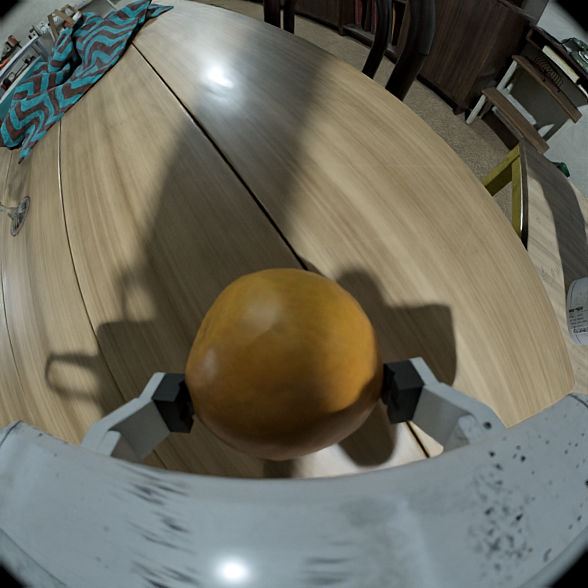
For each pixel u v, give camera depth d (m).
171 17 0.215
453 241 0.128
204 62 0.172
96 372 0.136
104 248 0.148
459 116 0.949
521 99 0.725
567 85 0.365
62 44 0.152
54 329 0.144
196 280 0.138
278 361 0.059
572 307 0.180
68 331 0.142
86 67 0.207
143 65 0.186
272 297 0.068
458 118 0.948
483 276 0.124
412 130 0.141
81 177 0.163
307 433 0.060
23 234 0.166
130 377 0.133
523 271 0.121
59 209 0.161
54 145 0.183
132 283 0.142
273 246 0.137
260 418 0.058
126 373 0.134
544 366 0.109
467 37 0.502
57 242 0.156
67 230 0.156
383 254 0.131
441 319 0.123
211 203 0.144
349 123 0.145
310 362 0.059
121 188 0.154
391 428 0.117
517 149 0.247
